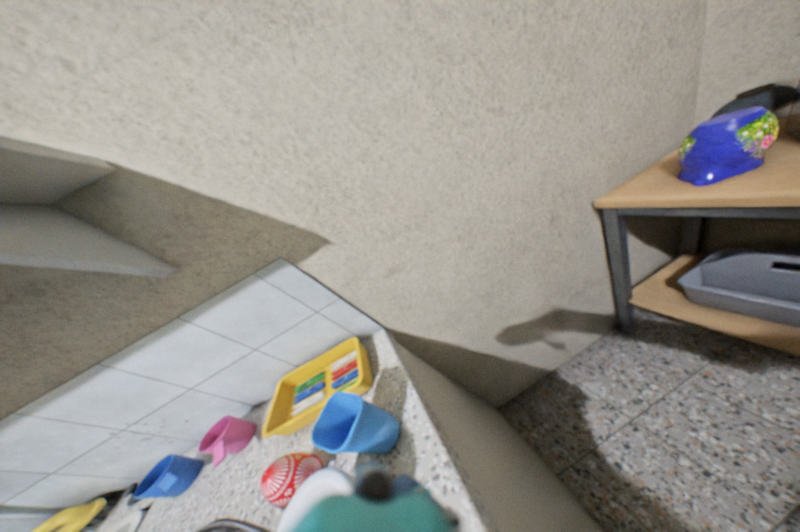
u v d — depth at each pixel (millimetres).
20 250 190
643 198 446
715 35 444
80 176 234
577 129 447
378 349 434
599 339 917
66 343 312
